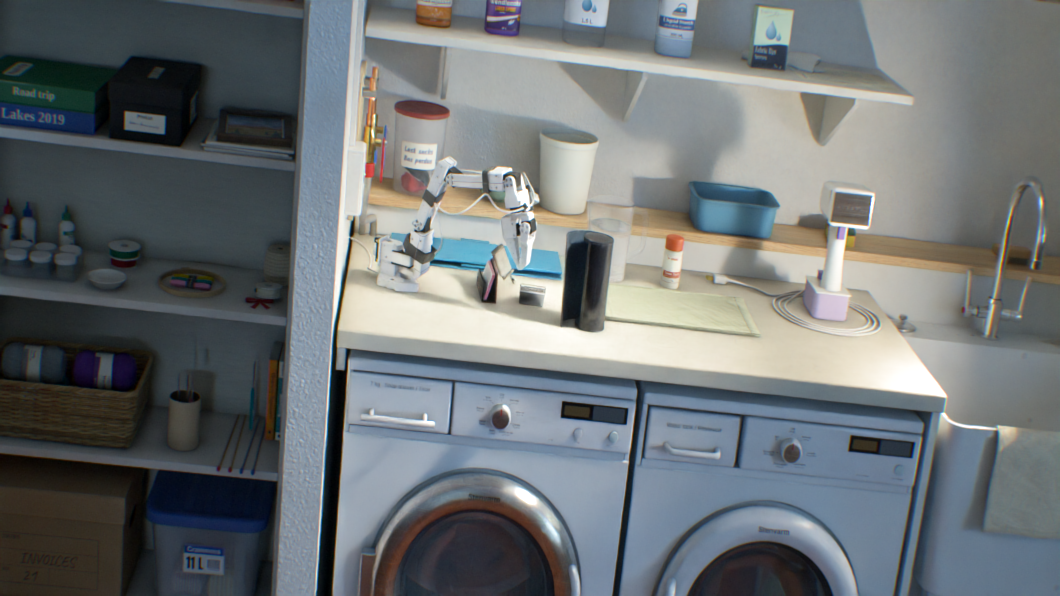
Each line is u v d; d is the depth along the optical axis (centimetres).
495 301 323.8
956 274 366.5
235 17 356.2
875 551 319.9
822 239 368.6
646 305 333.3
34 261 347.8
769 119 370.2
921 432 312.8
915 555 329.3
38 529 359.2
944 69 368.9
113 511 358.4
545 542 310.6
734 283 357.7
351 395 304.2
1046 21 366.8
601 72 365.0
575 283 319.3
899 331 359.1
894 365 321.4
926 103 371.0
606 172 371.9
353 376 303.2
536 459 310.4
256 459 361.0
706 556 313.1
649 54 344.9
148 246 370.4
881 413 314.0
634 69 335.8
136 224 368.7
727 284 356.3
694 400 308.4
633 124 368.9
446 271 338.6
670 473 312.7
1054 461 311.4
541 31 353.5
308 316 294.4
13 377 359.1
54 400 352.1
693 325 325.3
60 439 355.9
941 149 374.4
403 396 304.8
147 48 357.2
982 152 375.1
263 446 368.8
